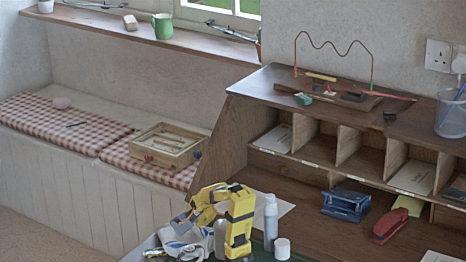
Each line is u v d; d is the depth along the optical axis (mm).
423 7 1915
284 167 2118
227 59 2718
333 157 2096
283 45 2232
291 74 2111
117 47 3267
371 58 2069
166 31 2877
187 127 3148
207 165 2048
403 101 1969
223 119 2059
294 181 2125
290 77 2092
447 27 1896
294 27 2183
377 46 2042
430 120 1863
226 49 2781
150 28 3031
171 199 2740
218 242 1782
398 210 1894
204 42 2857
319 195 2054
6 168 3356
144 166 2771
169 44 2862
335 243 1850
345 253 1811
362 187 2083
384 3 1978
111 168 2856
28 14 3312
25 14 3325
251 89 2071
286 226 1925
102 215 3042
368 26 2035
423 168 2019
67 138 2997
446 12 1881
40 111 3238
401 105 1948
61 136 3015
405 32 1974
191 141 2835
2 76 3369
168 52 3094
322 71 2185
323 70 2181
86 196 3058
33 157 3184
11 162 3309
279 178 2143
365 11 2022
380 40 2029
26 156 3215
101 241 3121
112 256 3116
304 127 2142
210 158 2052
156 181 2757
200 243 1810
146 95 3276
